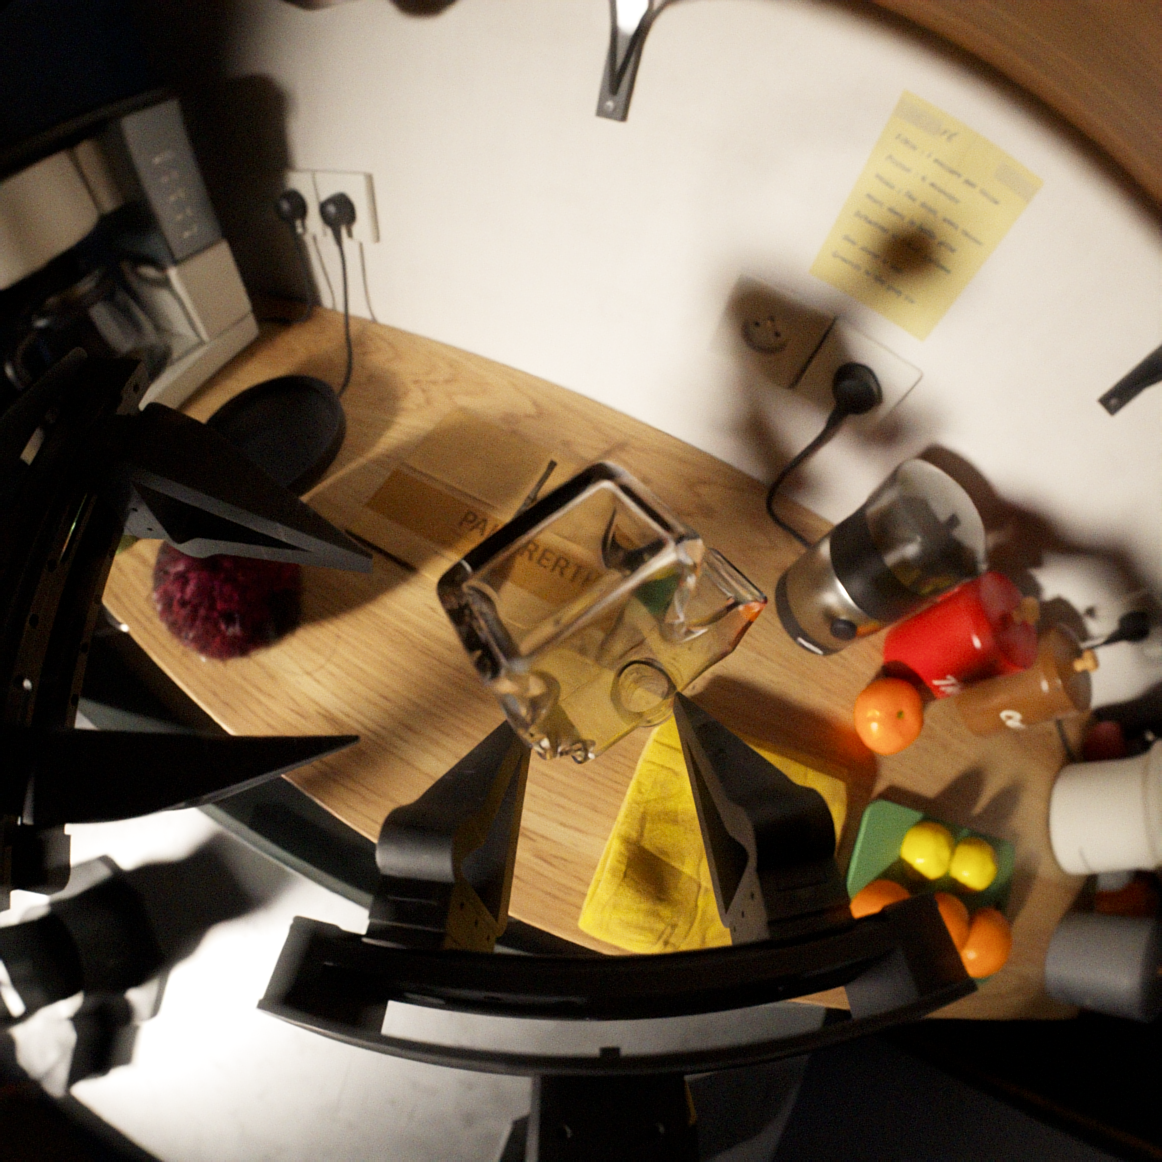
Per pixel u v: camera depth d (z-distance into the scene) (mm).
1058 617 361
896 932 61
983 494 320
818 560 318
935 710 371
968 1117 334
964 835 308
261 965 282
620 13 140
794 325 289
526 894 256
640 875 255
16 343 172
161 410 74
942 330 237
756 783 102
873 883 278
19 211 109
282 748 80
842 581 292
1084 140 89
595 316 371
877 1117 460
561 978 64
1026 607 253
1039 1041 661
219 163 295
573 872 268
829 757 333
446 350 461
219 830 333
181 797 60
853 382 283
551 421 434
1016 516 313
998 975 249
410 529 352
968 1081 406
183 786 61
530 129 232
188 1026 221
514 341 433
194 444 80
